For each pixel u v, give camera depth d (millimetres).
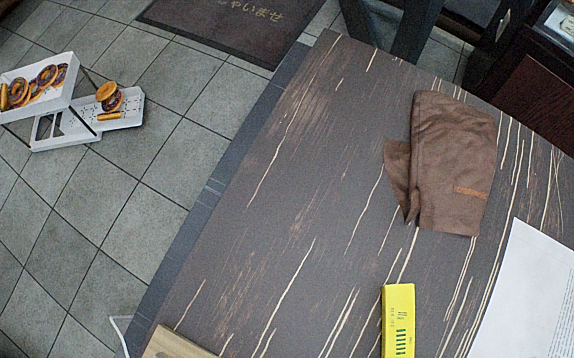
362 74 564
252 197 489
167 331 408
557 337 408
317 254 464
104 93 1203
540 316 423
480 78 1089
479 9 1409
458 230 472
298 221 479
